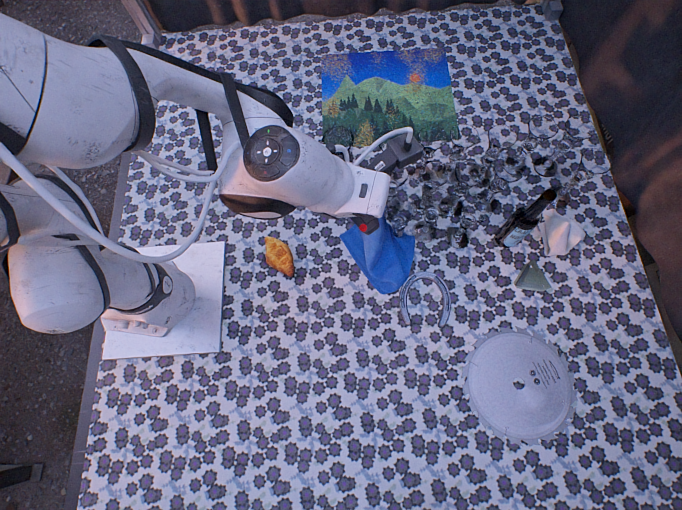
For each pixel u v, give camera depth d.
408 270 0.877
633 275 0.857
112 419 0.797
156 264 0.755
